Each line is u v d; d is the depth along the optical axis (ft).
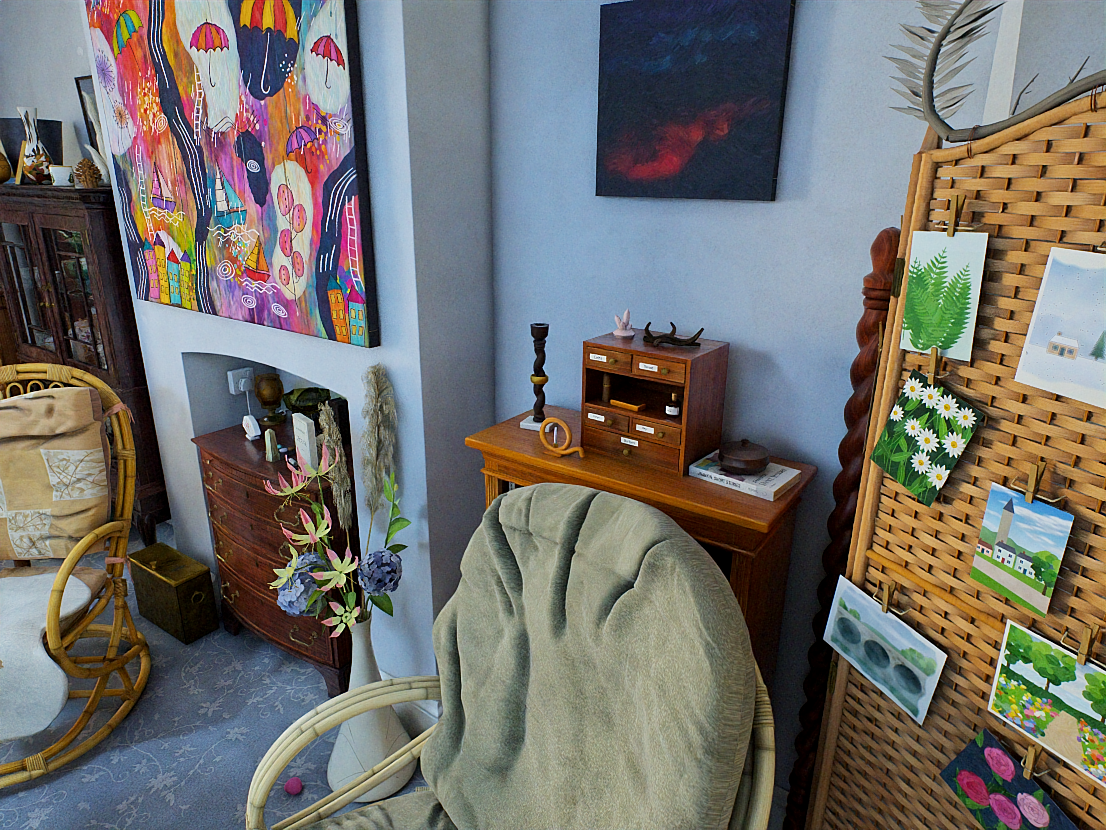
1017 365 2.593
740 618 3.316
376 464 6.300
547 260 6.085
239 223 6.673
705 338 5.419
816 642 5.189
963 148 2.650
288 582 6.105
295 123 5.856
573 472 4.985
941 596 2.985
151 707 7.737
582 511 4.338
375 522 6.844
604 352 4.967
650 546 3.692
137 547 11.010
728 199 4.946
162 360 8.522
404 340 5.946
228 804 6.563
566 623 4.190
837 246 4.703
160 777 6.847
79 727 7.011
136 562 8.888
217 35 6.153
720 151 4.892
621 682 3.760
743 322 5.212
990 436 2.719
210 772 6.910
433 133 5.547
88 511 7.359
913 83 2.786
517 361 6.569
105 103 7.528
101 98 7.796
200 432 8.600
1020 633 2.664
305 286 6.333
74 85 10.028
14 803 6.548
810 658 5.235
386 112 5.411
